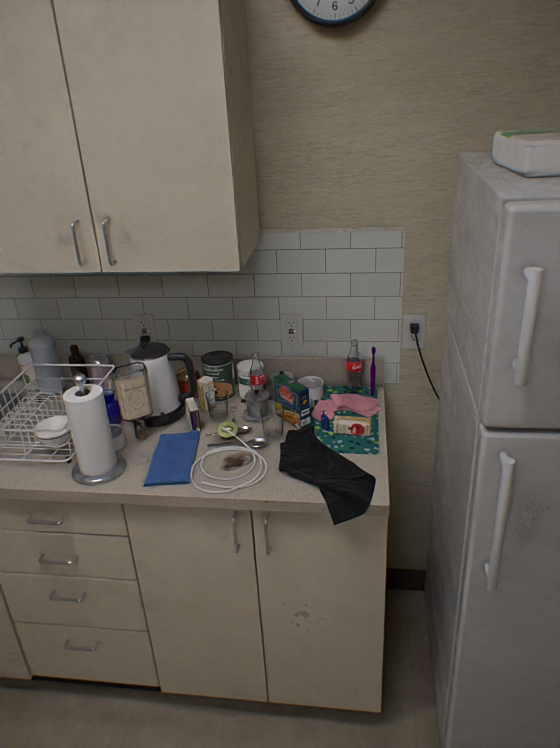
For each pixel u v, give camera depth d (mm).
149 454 1707
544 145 1186
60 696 2054
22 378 2091
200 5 1301
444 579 1754
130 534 1647
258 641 1769
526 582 1377
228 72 1390
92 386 1581
